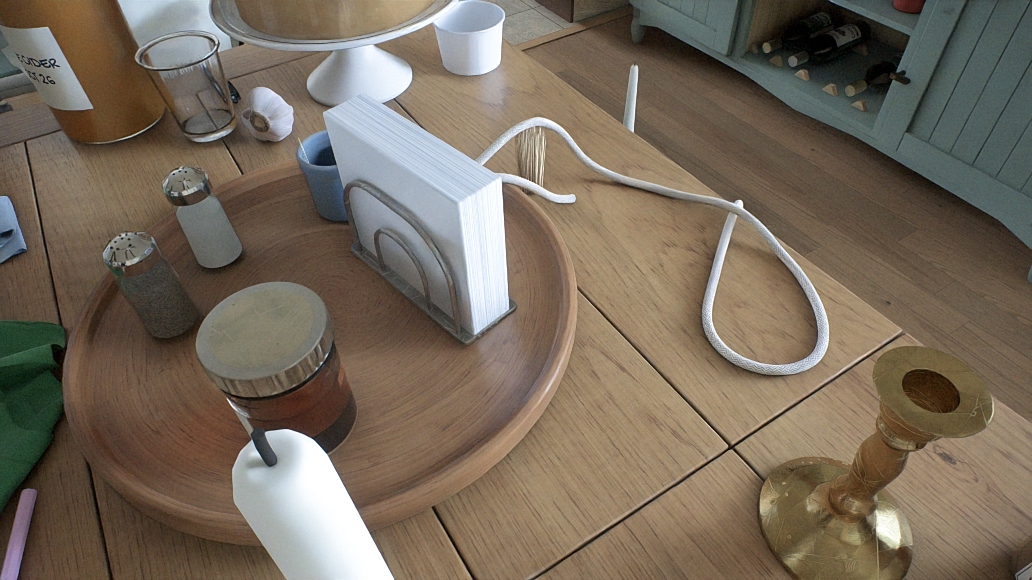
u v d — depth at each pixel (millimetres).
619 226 621
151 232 564
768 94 2176
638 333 532
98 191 683
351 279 534
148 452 431
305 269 543
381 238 513
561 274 517
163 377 472
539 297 514
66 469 465
